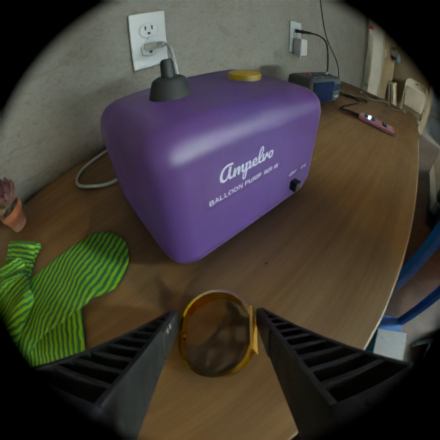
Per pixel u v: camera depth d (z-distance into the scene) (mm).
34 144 236
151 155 102
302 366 57
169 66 124
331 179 257
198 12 290
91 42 209
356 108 476
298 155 181
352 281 164
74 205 241
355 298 153
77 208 237
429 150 2256
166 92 130
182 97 135
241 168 139
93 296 152
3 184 169
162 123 106
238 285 171
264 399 107
